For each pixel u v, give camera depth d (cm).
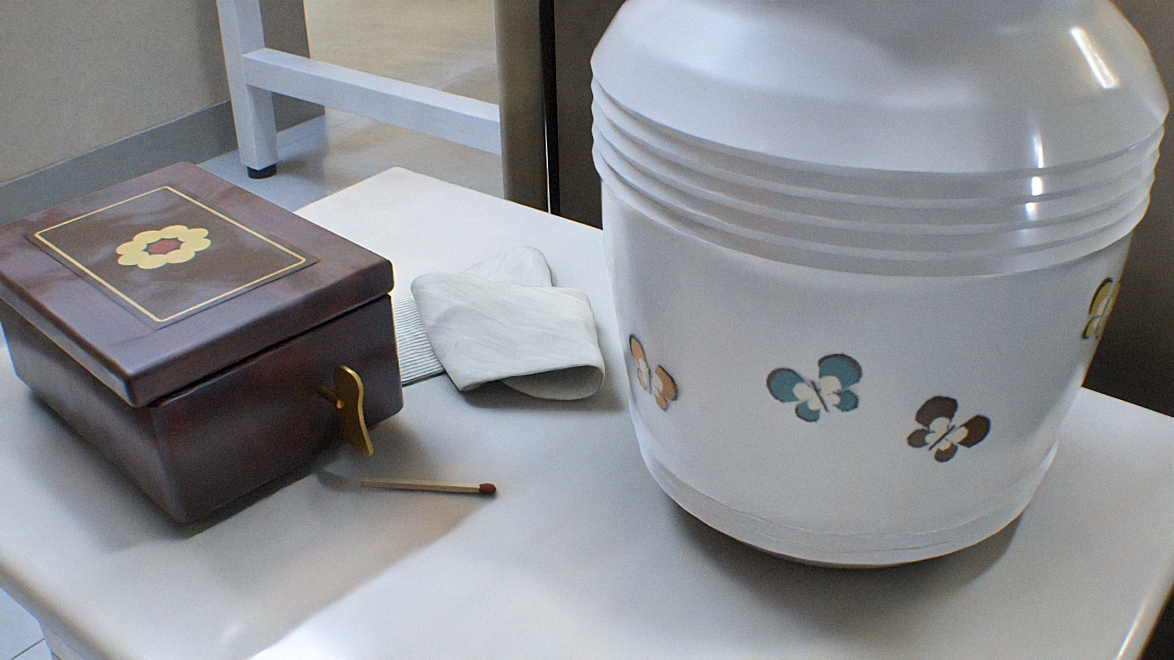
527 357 42.8
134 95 196.5
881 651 32.1
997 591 34.0
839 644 32.4
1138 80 27.5
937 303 27.3
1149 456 39.4
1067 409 32.5
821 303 27.7
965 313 27.5
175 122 203.7
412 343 45.9
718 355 30.0
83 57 186.4
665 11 29.2
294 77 185.0
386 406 40.5
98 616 33.4
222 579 34.8
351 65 257.2
